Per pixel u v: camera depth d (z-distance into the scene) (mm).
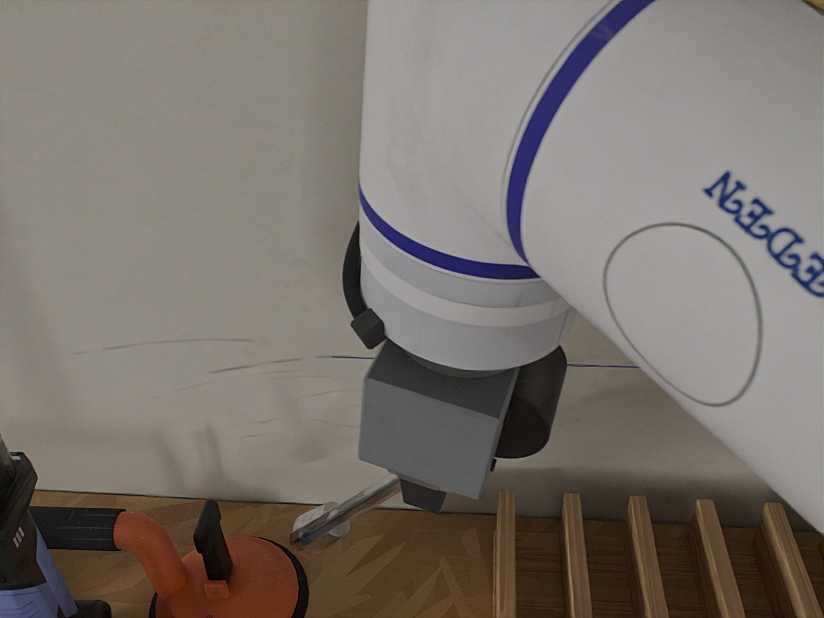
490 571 590
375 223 279
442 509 640
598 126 180
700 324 165
